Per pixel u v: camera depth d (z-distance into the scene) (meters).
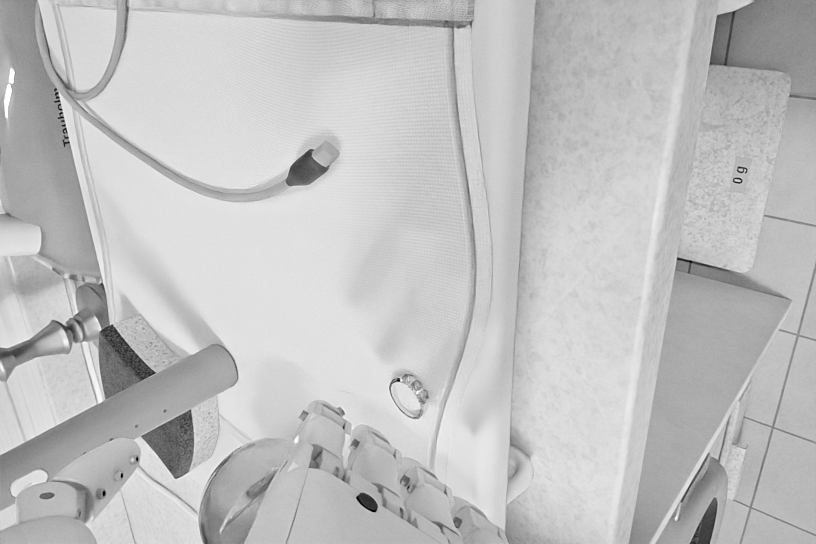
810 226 1.073
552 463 0.367
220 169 0.314
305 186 0.279
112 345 0.404
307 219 0.286
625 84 0.269
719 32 1.060
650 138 0.270
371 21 0.225
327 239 0.282
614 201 0.290
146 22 0.310
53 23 0.369
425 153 0.230
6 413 0.741
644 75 0.263
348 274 0.281
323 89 0.252
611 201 0.291
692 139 0.285
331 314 0.298
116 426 0.320
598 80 0.276
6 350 0.621
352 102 0.244
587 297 0.316
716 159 1.103
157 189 0.358
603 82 0.275
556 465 0.366
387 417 0.298
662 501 0.718
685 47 0.251
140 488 0.822
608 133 0.281
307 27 0.245
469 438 0.269
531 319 0.342
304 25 0.246
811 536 1.254
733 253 1.138
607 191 0.290
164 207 0.360
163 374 0.347
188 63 0.301
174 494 0.751
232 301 0.349
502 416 0.264
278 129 0.277
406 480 0.216
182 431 0.384
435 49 0.213
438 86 0.217
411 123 0.230
